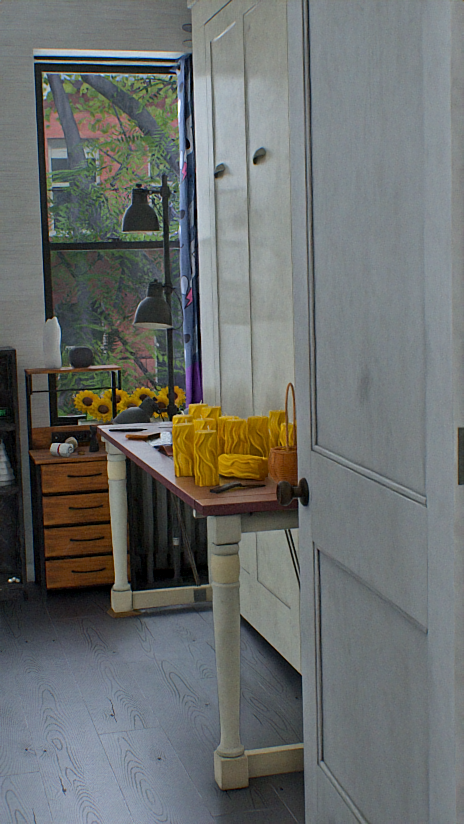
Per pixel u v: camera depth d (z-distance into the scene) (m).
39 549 4.941
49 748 3.382
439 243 1.784
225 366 4.545
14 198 5.108
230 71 4.242
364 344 2.197
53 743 3.418
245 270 4.171
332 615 2.496
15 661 4.171
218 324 4.594
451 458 1.780
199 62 4.647
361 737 2.338
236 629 3.039
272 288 3.892
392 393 2.059
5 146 5.076
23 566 4.944
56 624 4.610
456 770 1.830
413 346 1.947
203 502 3.006
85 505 4.924
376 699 2.233
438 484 1.837
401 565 2.024
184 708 3.668
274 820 2.895
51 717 3.623
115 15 5.141
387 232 2.043
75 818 2.935
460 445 1.773
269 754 3.132
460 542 1.791
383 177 2.049
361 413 2.235
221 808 2.969
